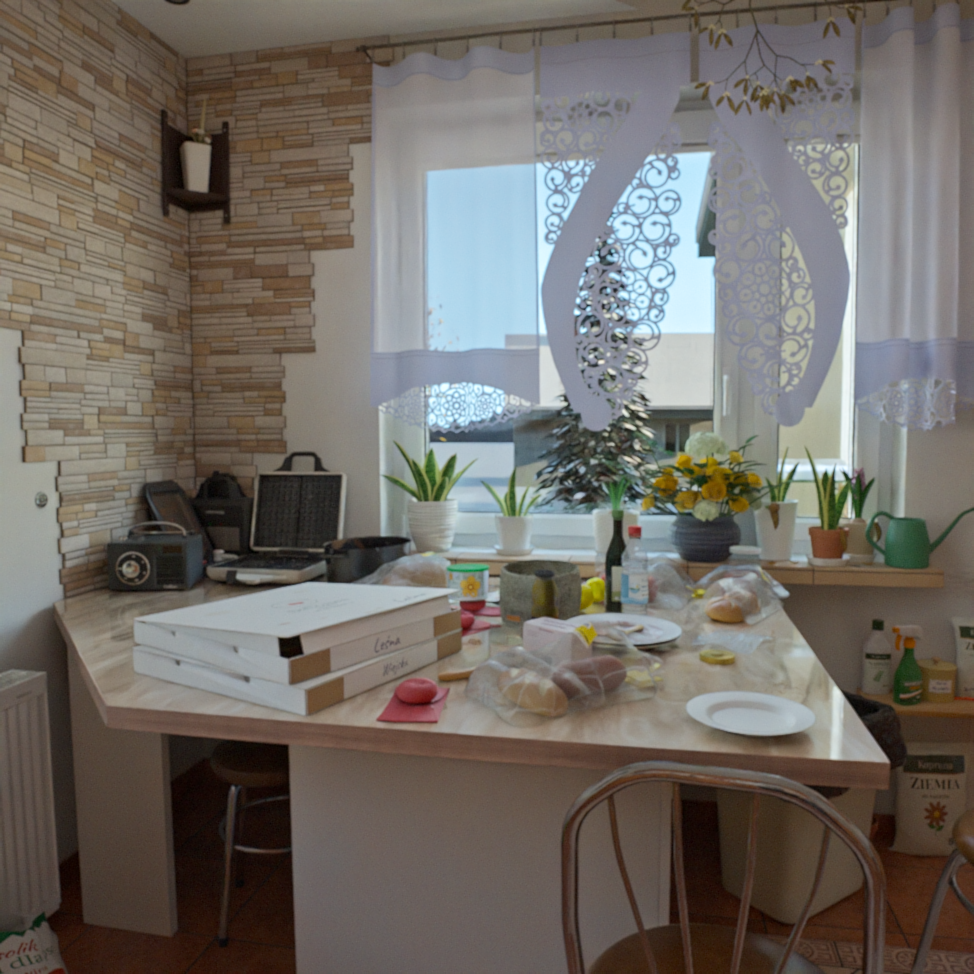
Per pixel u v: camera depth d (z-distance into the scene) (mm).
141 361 2485
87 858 1994
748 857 870
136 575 2230
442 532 2574
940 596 2336
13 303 1968
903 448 2349
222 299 2717
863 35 2183
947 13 2091
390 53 2539
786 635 1753
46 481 2103
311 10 2384
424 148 2419
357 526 2686
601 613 1976
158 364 2567
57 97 2104
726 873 2136
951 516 2315
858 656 2395
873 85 2223
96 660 1581
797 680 1440
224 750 2013
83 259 2212
